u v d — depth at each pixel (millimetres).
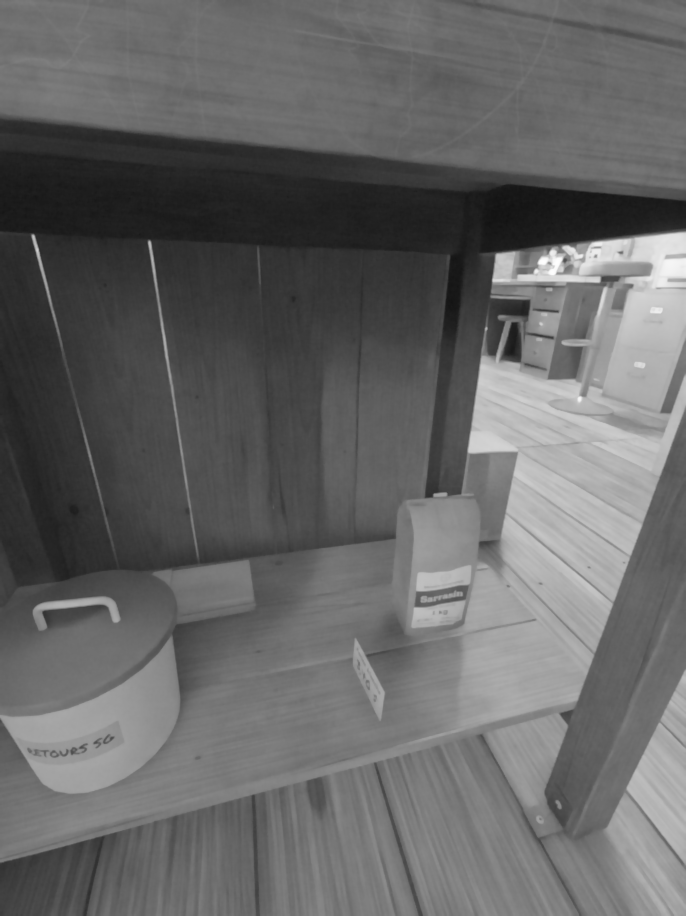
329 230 639
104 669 384
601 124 213
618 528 1310
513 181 227
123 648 406
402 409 925
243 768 455
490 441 1176
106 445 797
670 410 2610
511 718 518
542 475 1676
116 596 472
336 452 928
